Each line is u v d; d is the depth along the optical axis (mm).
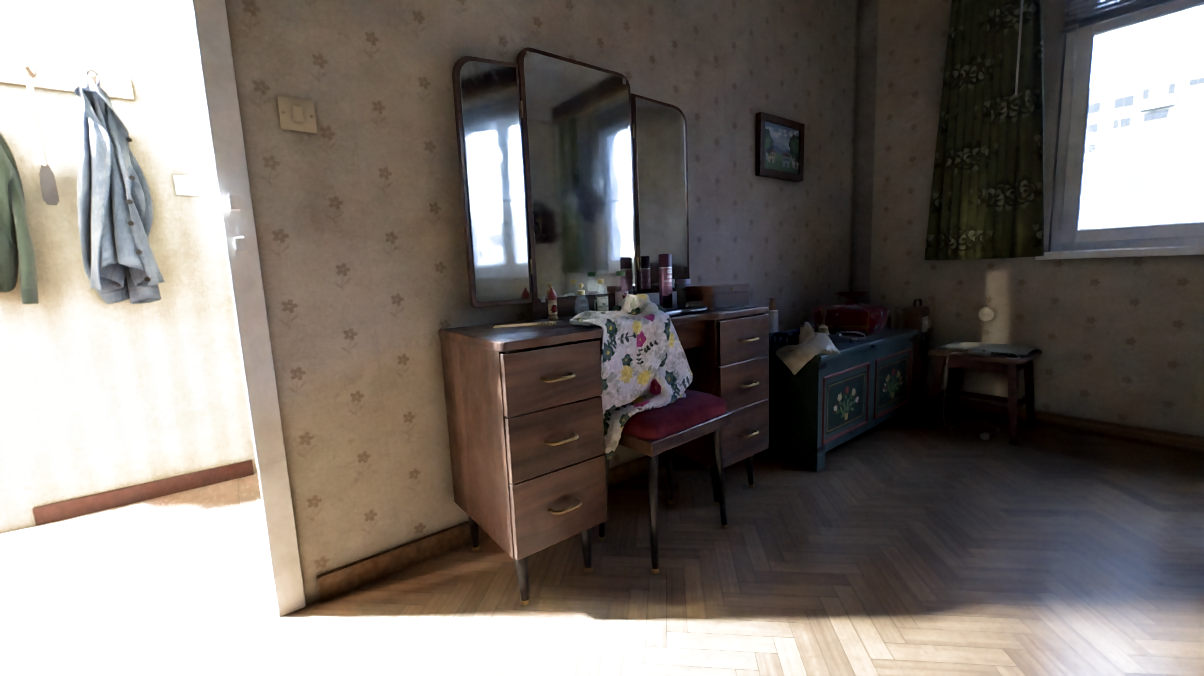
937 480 1888
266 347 1201
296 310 1245
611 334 1369
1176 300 2050
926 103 2682
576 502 1297
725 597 1272
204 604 1328
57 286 1808
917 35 2679
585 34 1723
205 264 2067
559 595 1306
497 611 1254
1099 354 2253
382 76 1327
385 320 1380
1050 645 1074
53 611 1324
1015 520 1583
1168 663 1016
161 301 1989
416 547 1472
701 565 1412
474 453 1342
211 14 1090
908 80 2738
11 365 1753
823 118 2758
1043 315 2393
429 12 1390
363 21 1288
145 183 1897
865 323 2373
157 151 1947
